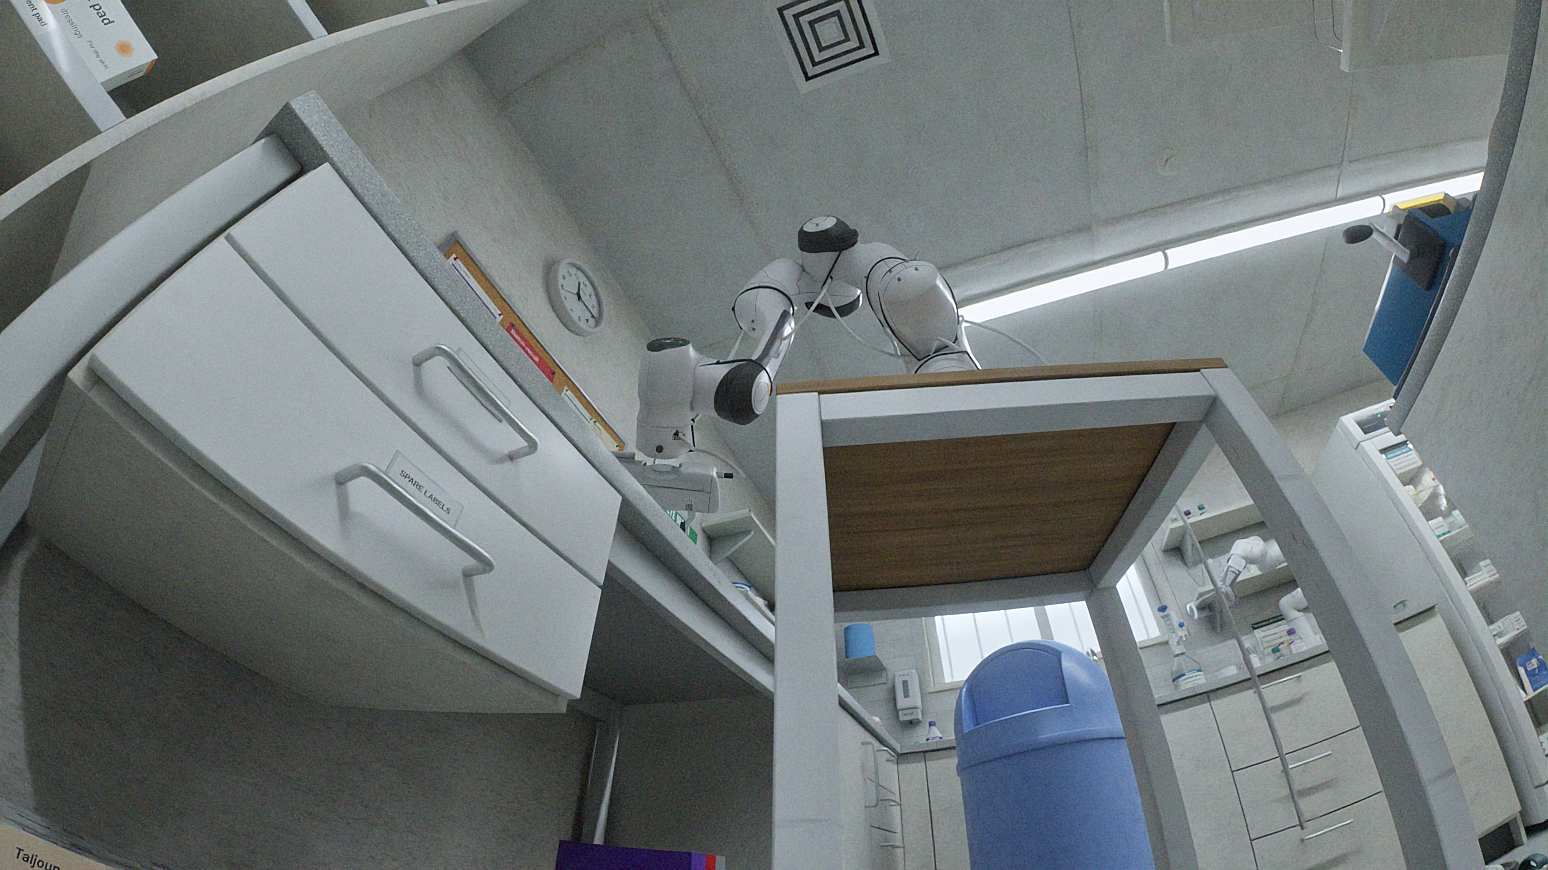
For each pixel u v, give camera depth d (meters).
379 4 0.714
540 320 1.543
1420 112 1.146
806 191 1.771
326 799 0.642
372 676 0.476
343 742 0.708
